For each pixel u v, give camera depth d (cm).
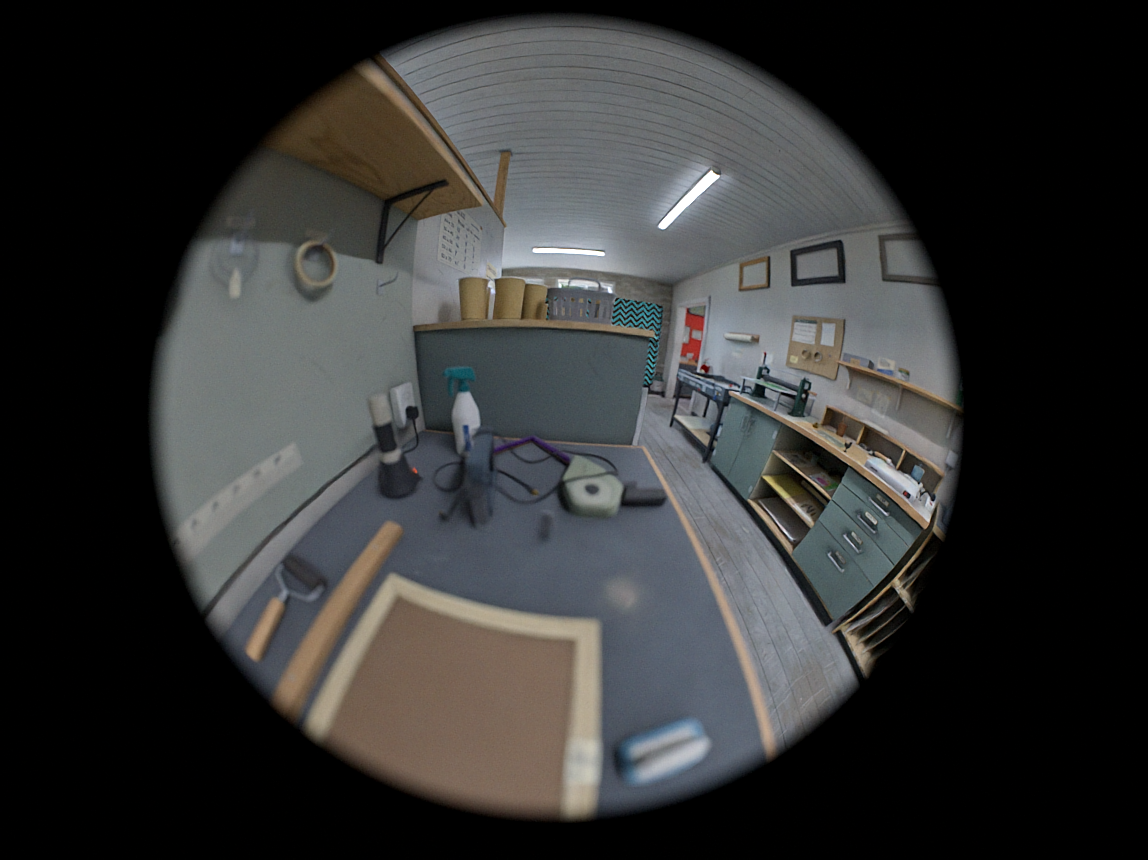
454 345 59.9
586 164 102.9
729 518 137.2
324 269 21.7
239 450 10.7
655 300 437.3
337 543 23.5
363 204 22.8
